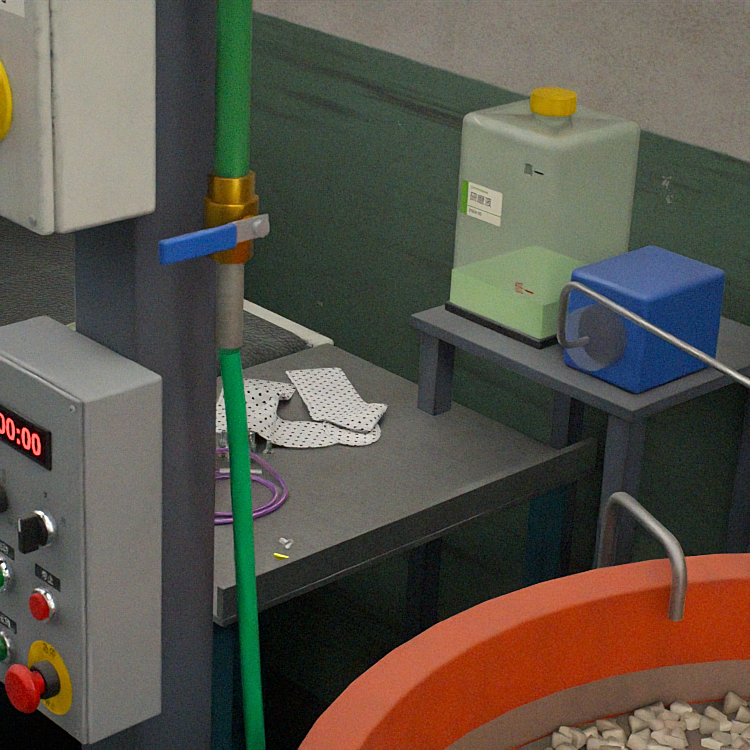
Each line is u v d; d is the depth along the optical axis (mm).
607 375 2116
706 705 1843
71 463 1422
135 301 1448
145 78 1348
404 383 2397
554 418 2520
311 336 2529
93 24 1304
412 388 2384
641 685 1818
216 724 1950
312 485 2132
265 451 2192
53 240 2801
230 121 1361
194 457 1540
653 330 1906
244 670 1568
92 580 1457
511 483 2107
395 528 1996
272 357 2471
